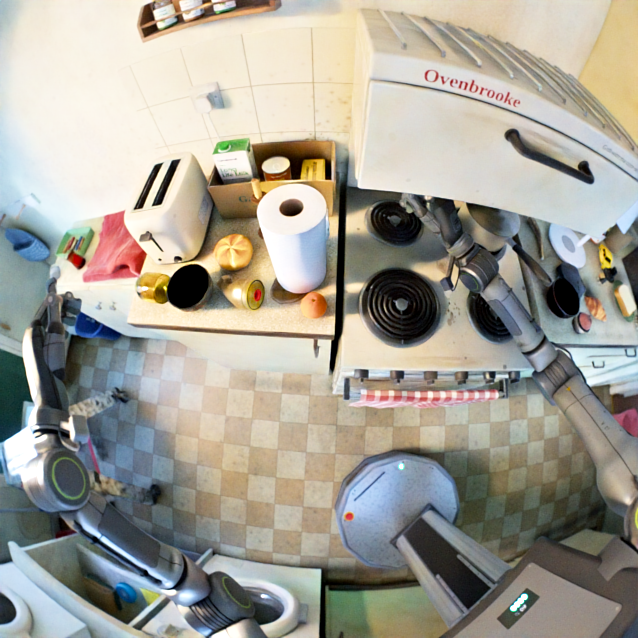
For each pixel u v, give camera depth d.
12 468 0.599
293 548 1.195
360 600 0.918
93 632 0.289
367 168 0.366
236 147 0.590
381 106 0.266
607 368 1.098
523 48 0.309
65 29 0.193
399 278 0.695
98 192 0.824
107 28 0.261
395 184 0.390
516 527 1.158
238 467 1.347
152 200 0.549
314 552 1.187
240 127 0.644
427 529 0.886
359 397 0.741
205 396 1.473
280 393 1.481
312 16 0.351
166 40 0.358
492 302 0.546
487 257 0.521
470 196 0.387
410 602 0.858
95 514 0.205
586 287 0.679
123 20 0.260
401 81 0.230
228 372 1.518
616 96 0.215
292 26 0.375
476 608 0.254
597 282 0.687
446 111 0.256
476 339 0.643
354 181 0.779
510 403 1.427
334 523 1.245
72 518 0.179
